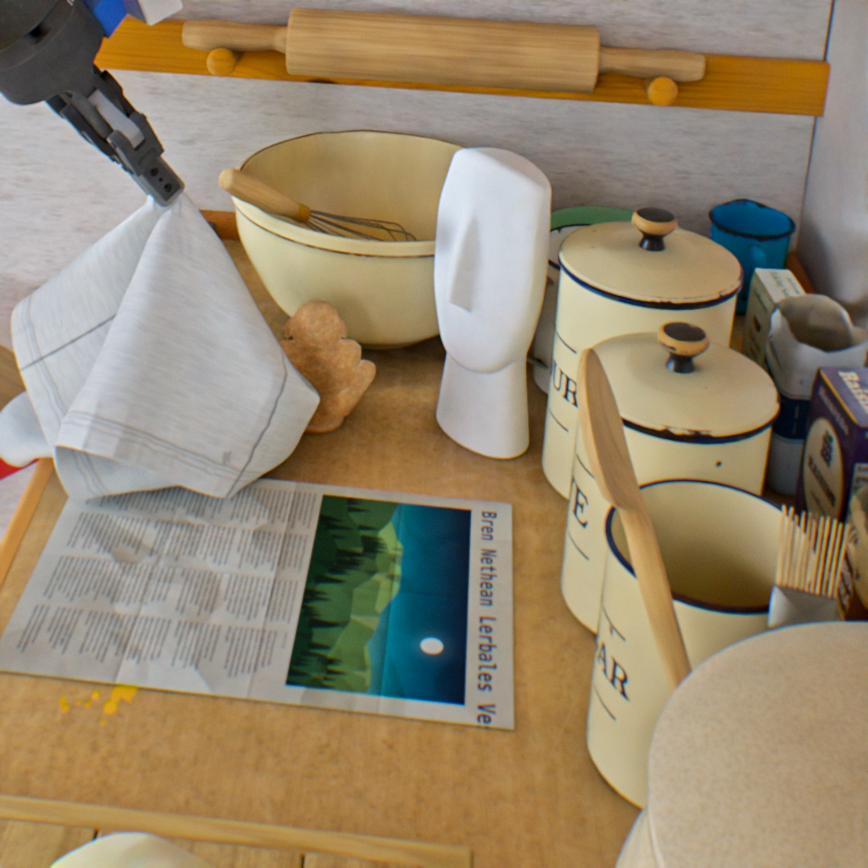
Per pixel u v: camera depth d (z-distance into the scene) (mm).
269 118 1375
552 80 1267
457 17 1289
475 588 916
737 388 853
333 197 1326
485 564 939
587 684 840
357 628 875
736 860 417
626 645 741
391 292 1117
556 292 1113
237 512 979
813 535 689
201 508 981
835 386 931
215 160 1390
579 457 878
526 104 1355
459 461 1051
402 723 804
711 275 966
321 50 1270
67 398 993
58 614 874
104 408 941
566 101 1352
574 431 994
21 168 1405
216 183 1397
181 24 1335
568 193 1377
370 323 1143
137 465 948
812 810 427
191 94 1373
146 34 1339
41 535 947
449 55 1264
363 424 1092
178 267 974
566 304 989
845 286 1221
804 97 1316
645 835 473
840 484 908
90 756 771
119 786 752
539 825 741
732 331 1261
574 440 995
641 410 832
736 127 1348
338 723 802
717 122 1348
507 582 923
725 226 1330
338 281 1118
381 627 877
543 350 1138
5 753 770
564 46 1261
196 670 834
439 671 843
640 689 738
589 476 865
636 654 736
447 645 864
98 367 956
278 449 996
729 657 504
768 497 1027
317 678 833
